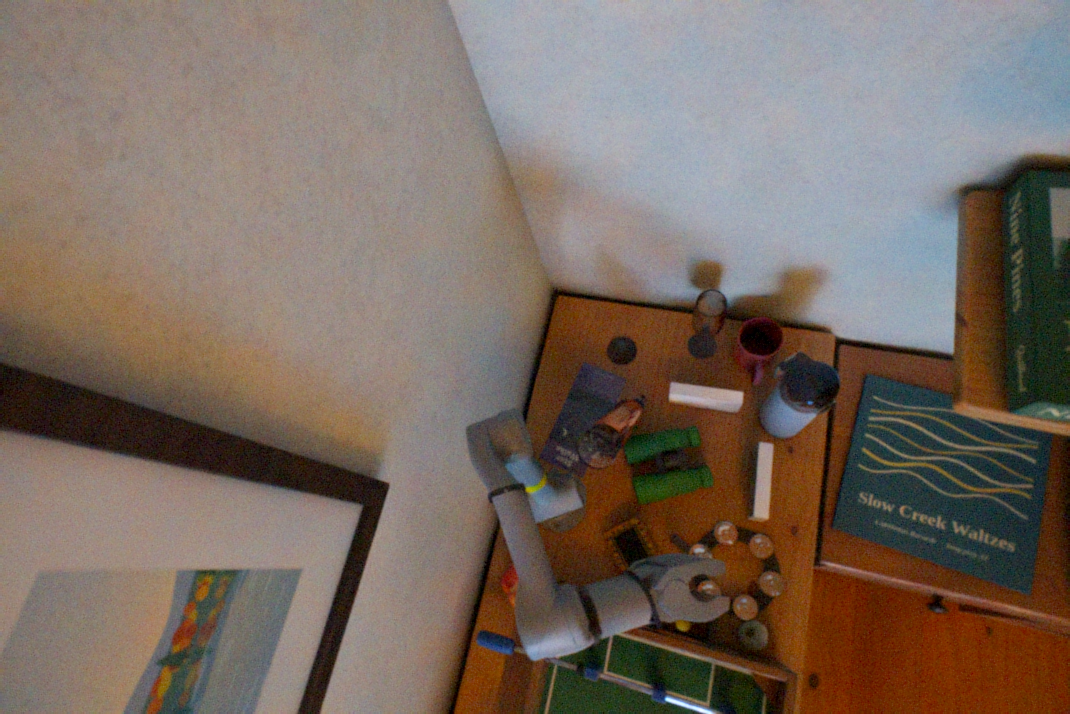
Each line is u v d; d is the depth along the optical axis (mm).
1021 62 559
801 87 648
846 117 672
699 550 1074
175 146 359
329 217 515
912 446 1104
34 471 301
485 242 887
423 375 754
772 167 781
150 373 368
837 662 1591
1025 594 998
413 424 749
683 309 1270
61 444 312
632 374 1220
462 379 889
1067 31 522
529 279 1147
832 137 706
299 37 444
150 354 366
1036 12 513
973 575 1016
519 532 665
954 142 668
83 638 343
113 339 341
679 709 973
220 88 383
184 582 410
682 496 1119
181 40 351
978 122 635
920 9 535
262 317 456
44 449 304
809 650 1614
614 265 1156
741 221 913
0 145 272
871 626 1602
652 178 866
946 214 784
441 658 1012
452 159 731
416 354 725
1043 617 1000
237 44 391
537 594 649
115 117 321
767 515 1014
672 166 829
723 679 975
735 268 1052
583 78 714
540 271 1216
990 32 539
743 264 1033
